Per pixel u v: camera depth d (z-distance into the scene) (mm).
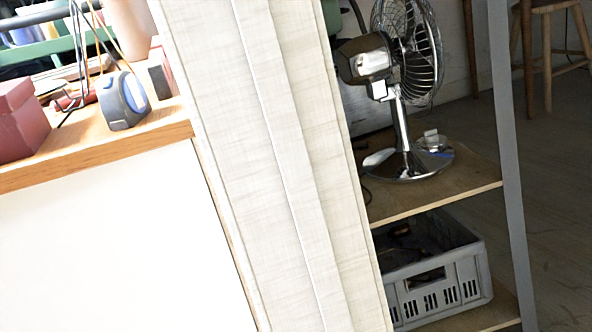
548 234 1520
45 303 689
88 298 700
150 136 632
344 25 2476
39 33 1493
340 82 1304
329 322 632
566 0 2152
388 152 1169
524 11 2081
